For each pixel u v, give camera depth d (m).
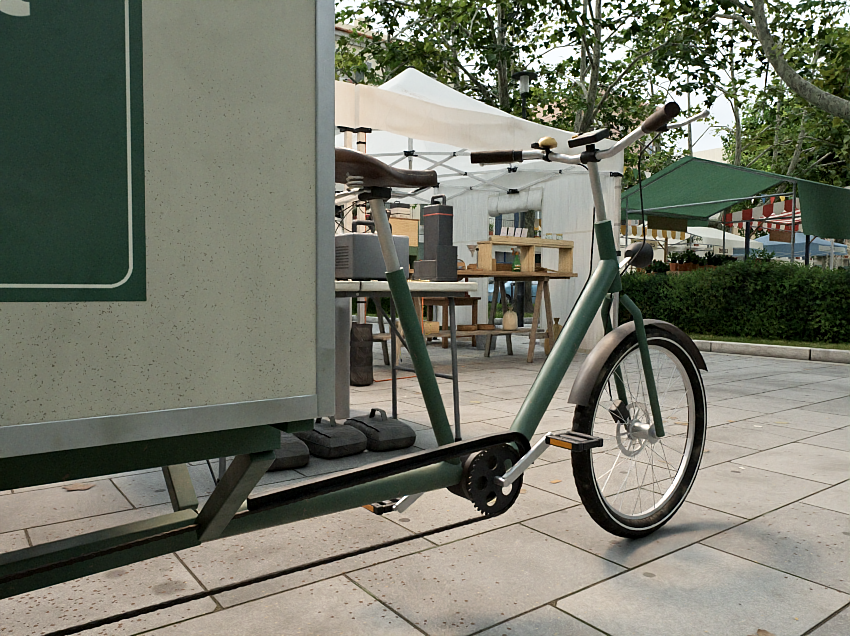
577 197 6.925
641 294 8.913
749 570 1.631
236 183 0.665
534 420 1.538
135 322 0.613
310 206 0.716
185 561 1.666
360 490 1.259
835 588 1.536
